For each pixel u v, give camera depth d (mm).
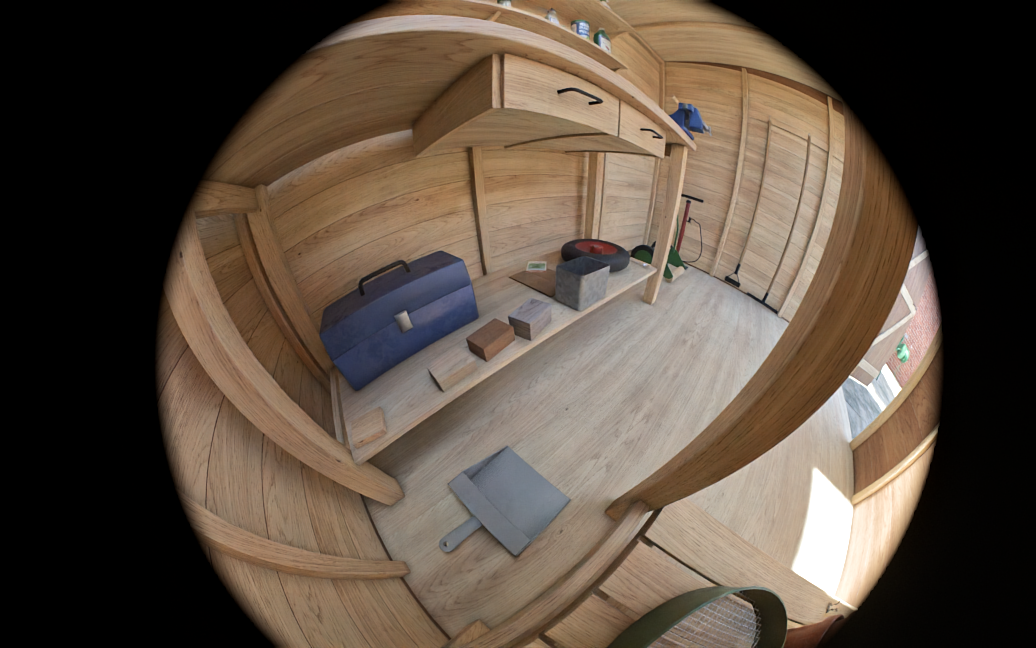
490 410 679
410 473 517
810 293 68
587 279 610
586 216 1086
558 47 98
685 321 1031
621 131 330
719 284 1449
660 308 1105
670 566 199
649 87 678
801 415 79
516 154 669
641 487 304
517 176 745
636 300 1150
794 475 421
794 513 327
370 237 507
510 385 749
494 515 408
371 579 210
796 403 81
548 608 181
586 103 236
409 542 380
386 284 454
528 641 137
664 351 869
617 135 339
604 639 130
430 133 292
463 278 544
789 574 105
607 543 249
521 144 507
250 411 111
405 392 459
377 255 560
